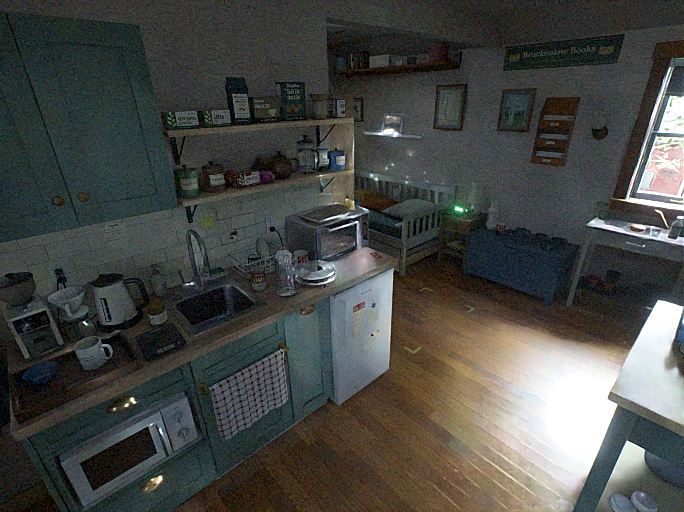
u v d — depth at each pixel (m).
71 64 1.144
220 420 1.583
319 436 2.071
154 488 1.493
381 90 4.540
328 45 4.665
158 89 1.595
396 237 3.820
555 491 1.761
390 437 2.056
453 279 3.803
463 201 4.137
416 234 3.853
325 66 2.144
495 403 2.269
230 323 1.579
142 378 1.300
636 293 3.052
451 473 1.854
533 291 3.348
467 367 2.572
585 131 3.071
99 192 1.298
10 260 1.417
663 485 1.583
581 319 3.091
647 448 1.194
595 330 2.945
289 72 1.998
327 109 2.121
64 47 1.121
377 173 5.008
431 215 3.943
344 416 2.197
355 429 2.110
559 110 3.160
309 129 2.200
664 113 2.758
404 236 3.694
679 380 1.221
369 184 5.188
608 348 2.736
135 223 1.685
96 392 1.218
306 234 2.054
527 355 2.679
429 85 4.027
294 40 1.961
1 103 1.065
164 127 1.529
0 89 1.055
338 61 4.557
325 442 2.034
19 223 1.168
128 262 1.715
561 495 1.743
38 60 1.085
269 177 1.862
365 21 2.244
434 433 2.075
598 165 3.073
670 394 1.166
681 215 2.759
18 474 1.674
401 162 4.639
